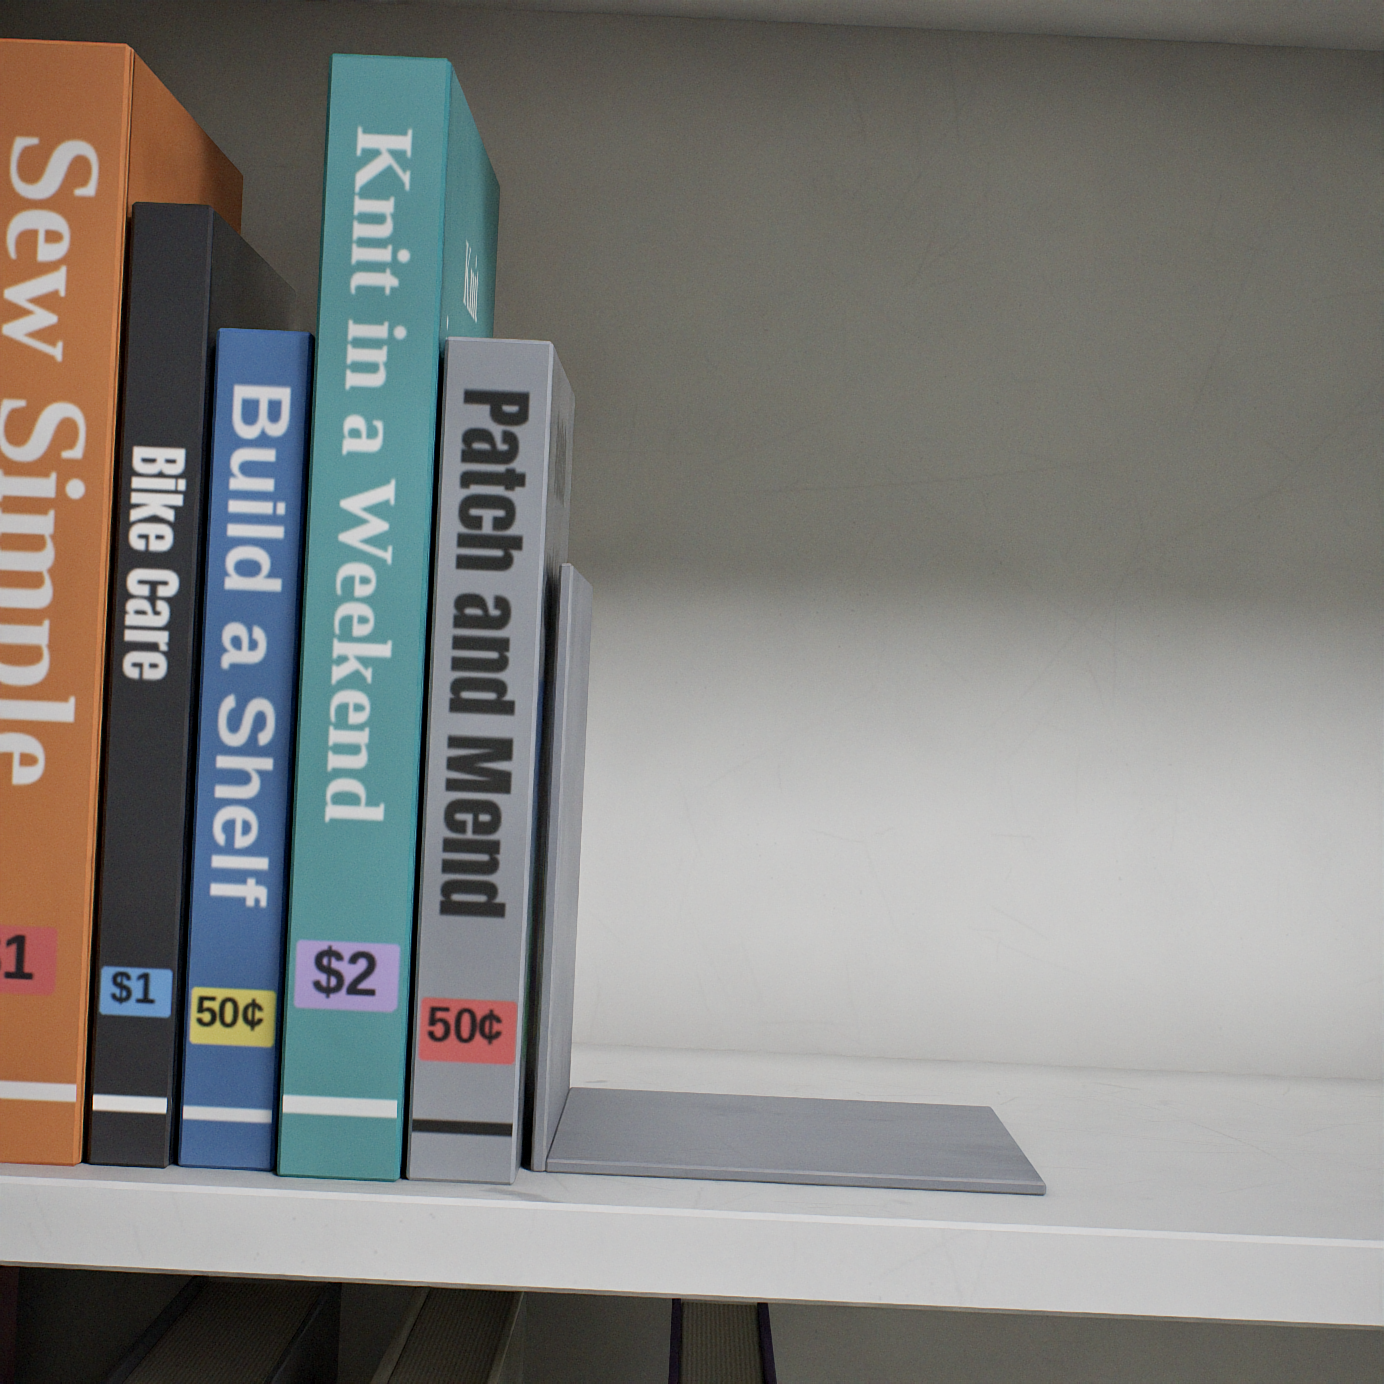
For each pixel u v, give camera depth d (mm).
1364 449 882
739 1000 882
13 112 618
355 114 618
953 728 882
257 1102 624
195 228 621
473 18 882
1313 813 882
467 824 621
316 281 882
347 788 618
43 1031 618
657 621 882
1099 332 882
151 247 621
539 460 621
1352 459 882
